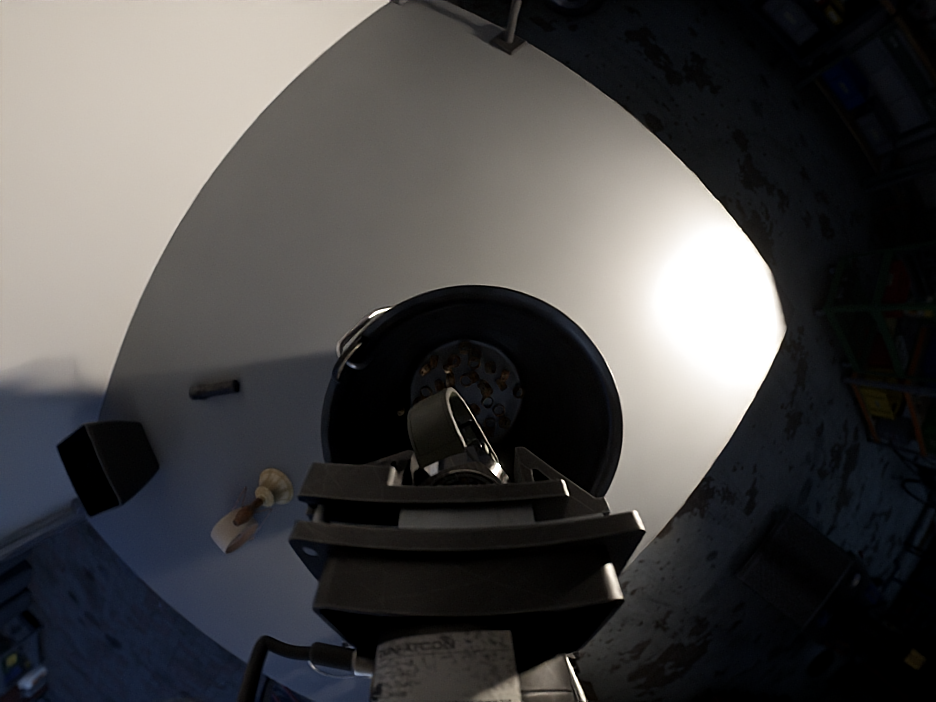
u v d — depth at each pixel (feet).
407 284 1.842
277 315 1.811
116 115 0.841
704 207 1.902
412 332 1.235
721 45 4.468
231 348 1.805
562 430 1.409
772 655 5.919
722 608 5.404
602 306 1.906
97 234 1.125
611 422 1.067
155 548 1.854
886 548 6.099
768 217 4.772
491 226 1.844
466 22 1.722
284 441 1.861
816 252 4.900
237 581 1.910
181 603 1.901
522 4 4.247
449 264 1.847
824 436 5.235
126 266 1.458
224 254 1.760
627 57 4.423
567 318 1.025
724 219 1.916
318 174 1.764
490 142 1.807
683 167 1.876
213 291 1.772
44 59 0.438
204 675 4.866
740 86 4.558
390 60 1.723
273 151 1.730
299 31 1.375
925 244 2.602
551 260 1.873
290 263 1.795
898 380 4.118
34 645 4.077
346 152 1.764
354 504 0.308
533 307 1.026
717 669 5.692
